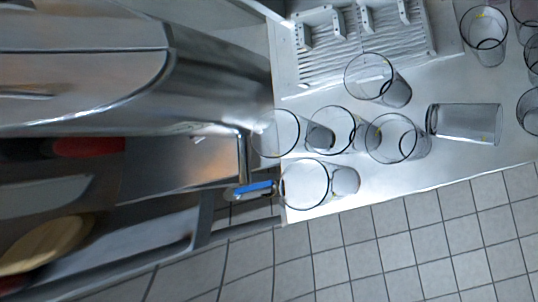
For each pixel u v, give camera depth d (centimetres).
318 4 75.0
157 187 94.6
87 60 70.0
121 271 103.5
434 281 145.8
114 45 70.1
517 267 147.4
